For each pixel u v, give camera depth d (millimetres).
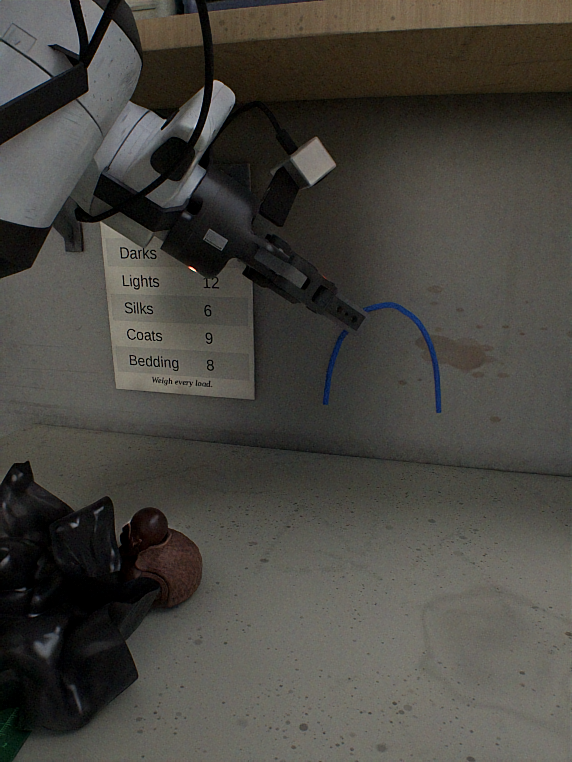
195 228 382
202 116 287
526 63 404
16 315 725
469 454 629
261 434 687
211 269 403
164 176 336
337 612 399
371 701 323
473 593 417
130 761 285
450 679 338
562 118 507
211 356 659
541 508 536
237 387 663
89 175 357
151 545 399
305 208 592
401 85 487
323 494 569
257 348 654
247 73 444
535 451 609
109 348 704
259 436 689
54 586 349
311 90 509
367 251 590
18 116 240
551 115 509
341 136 561
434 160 546
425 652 360
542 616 390
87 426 750
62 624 307
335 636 376
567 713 310
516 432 608
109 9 234
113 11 235
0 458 652
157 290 650
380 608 403
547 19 314
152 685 335
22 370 749
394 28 336
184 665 351
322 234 596
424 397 622
